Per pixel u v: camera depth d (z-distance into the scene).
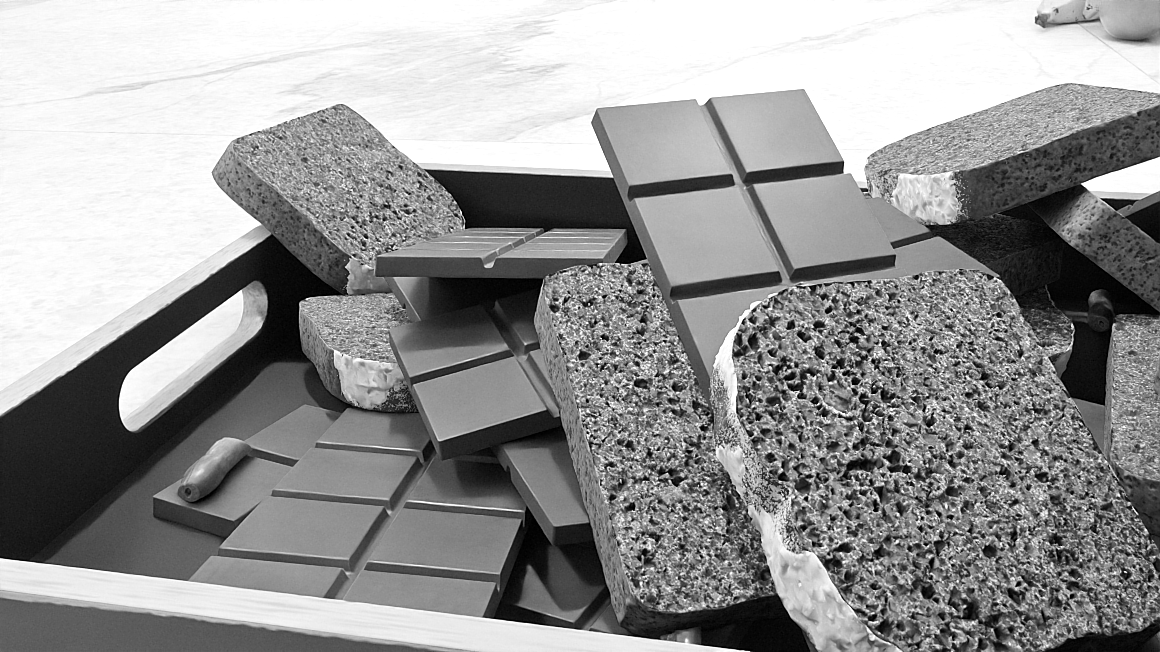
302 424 0.415
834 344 0.313
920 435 0.301
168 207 0.694
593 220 0.561
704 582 0.294
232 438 0.386
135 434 0.400
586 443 0.311
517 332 0.388
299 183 0.490
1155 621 0.281
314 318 0.446
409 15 1.385
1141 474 0.316
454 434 0.343
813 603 0.277
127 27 1.335
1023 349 0.323
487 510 0.336
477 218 0.574
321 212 0.486
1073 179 0.402
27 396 0.347
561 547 0.341
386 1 1.500
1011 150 0.409
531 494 0.327
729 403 0.301
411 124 0.877
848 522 0.283
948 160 0.429
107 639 0.257
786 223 0.358
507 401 0.354
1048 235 0.446
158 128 0.879
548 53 1.140
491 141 0.826
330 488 0.345
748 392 0.300
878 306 0.323
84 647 0.259
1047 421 0.310
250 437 0.406
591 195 0.557
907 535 0.283
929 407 0.306
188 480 0.364
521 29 1.276
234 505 0.366
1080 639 0.276
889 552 0.280
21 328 0.528
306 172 0.500
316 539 0.314
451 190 0.572
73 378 0.366
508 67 1.077
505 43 1.196
